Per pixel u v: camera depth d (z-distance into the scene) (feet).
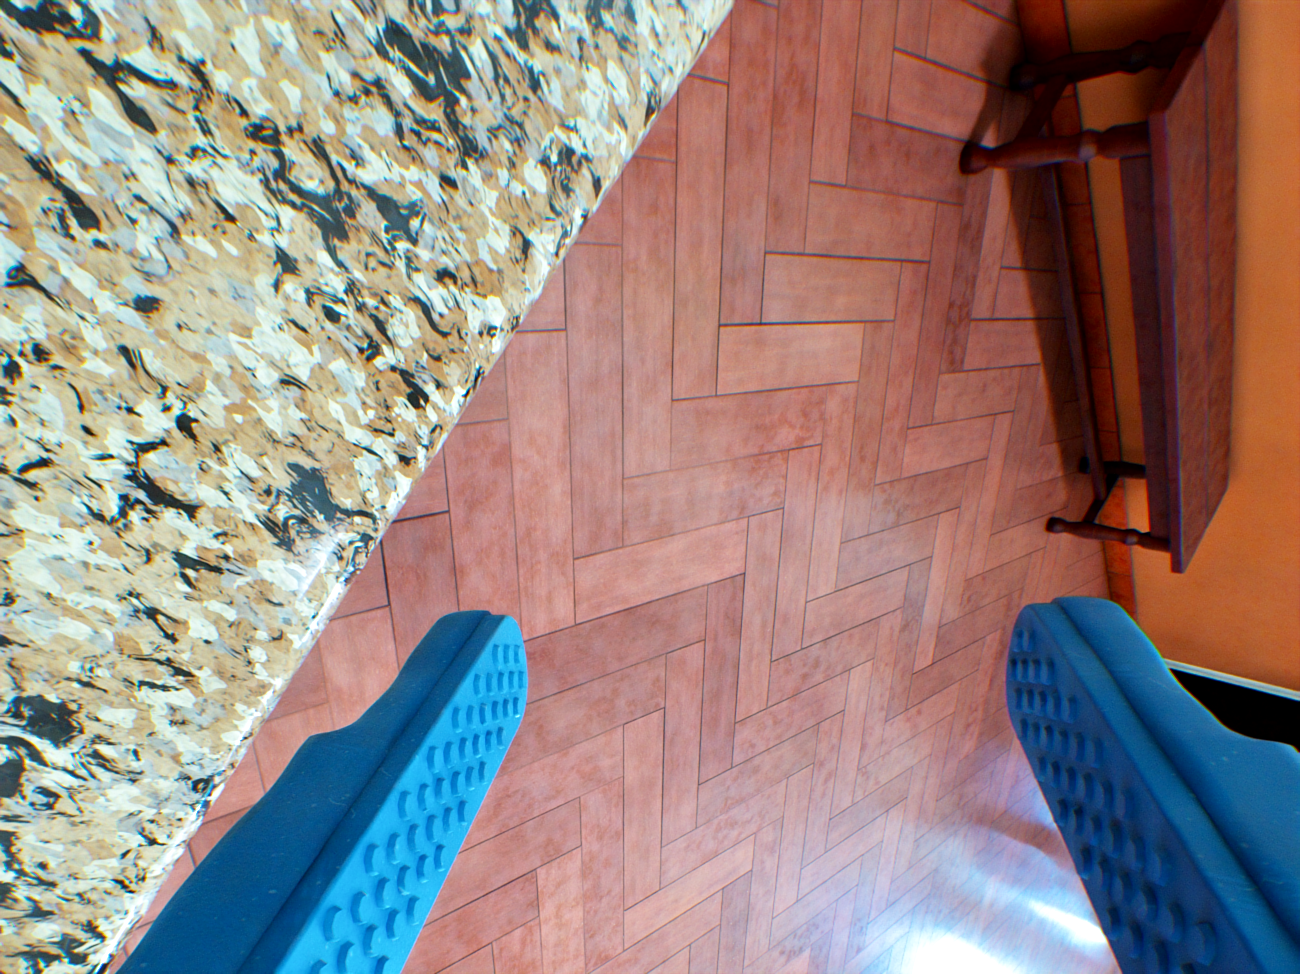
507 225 0.751
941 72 5.537
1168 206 5.344
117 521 0.625
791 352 5.503
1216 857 0.196
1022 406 8.015
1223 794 0.212
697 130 4.388
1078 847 0.271
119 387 0.596
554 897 5.819
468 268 0.741
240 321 0.634
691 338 4.877
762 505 5.854
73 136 0.526
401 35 0.635
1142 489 9.656
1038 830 13.593
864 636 7.461
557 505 4.649
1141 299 6.216
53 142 0.521
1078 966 20.583
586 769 5.578
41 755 0.646
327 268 0.662
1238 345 7.306
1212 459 7.960
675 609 5.618
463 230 0.725
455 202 0.712
